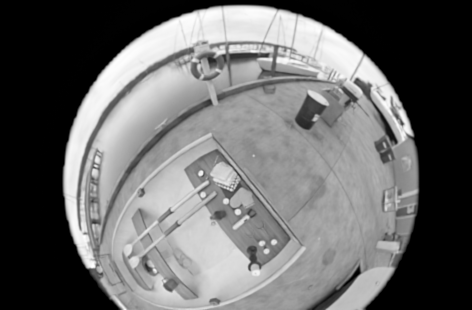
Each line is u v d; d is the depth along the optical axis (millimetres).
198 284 631
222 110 1756
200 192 720
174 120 1568
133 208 666
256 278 512
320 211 1233
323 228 1162
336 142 1534
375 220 975
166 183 791
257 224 655
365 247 844
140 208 737
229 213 679
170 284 435
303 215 1239
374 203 1108
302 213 1247
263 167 1425
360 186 1269
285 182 1363
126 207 566
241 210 682
